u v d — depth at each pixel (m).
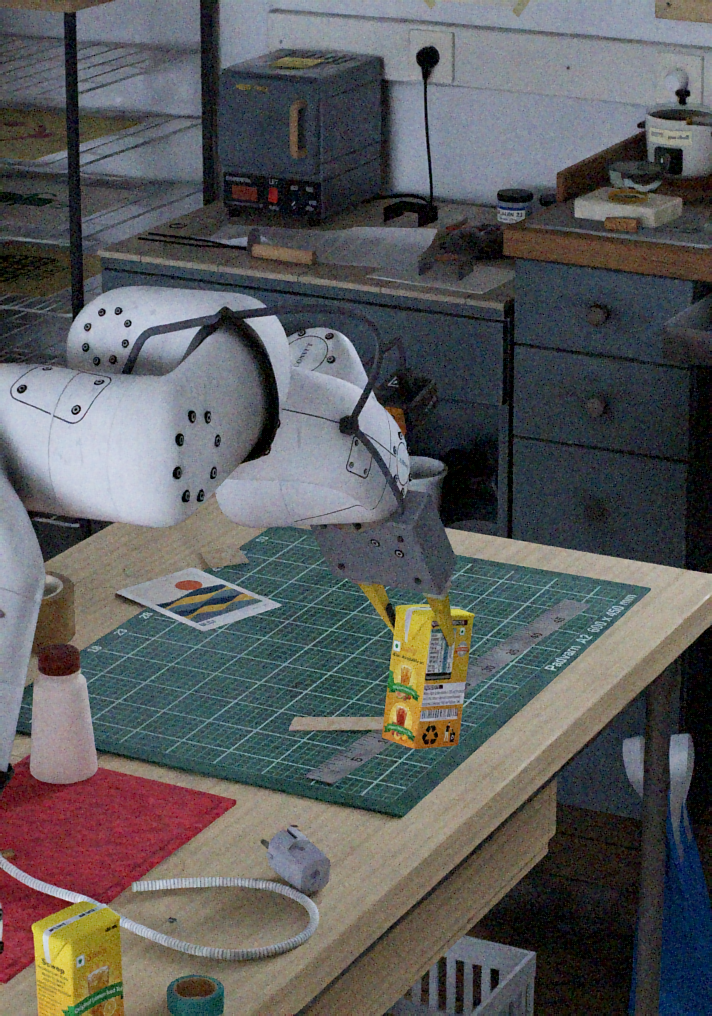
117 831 2.366
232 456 1.705
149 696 2.645
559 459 4.328
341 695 2.645
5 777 1.605
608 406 4.263
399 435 1.987
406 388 2.161
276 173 4.782
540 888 4.279
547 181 4.864
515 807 2.496
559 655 2.735
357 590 2.905
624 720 4.397
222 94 4.767
